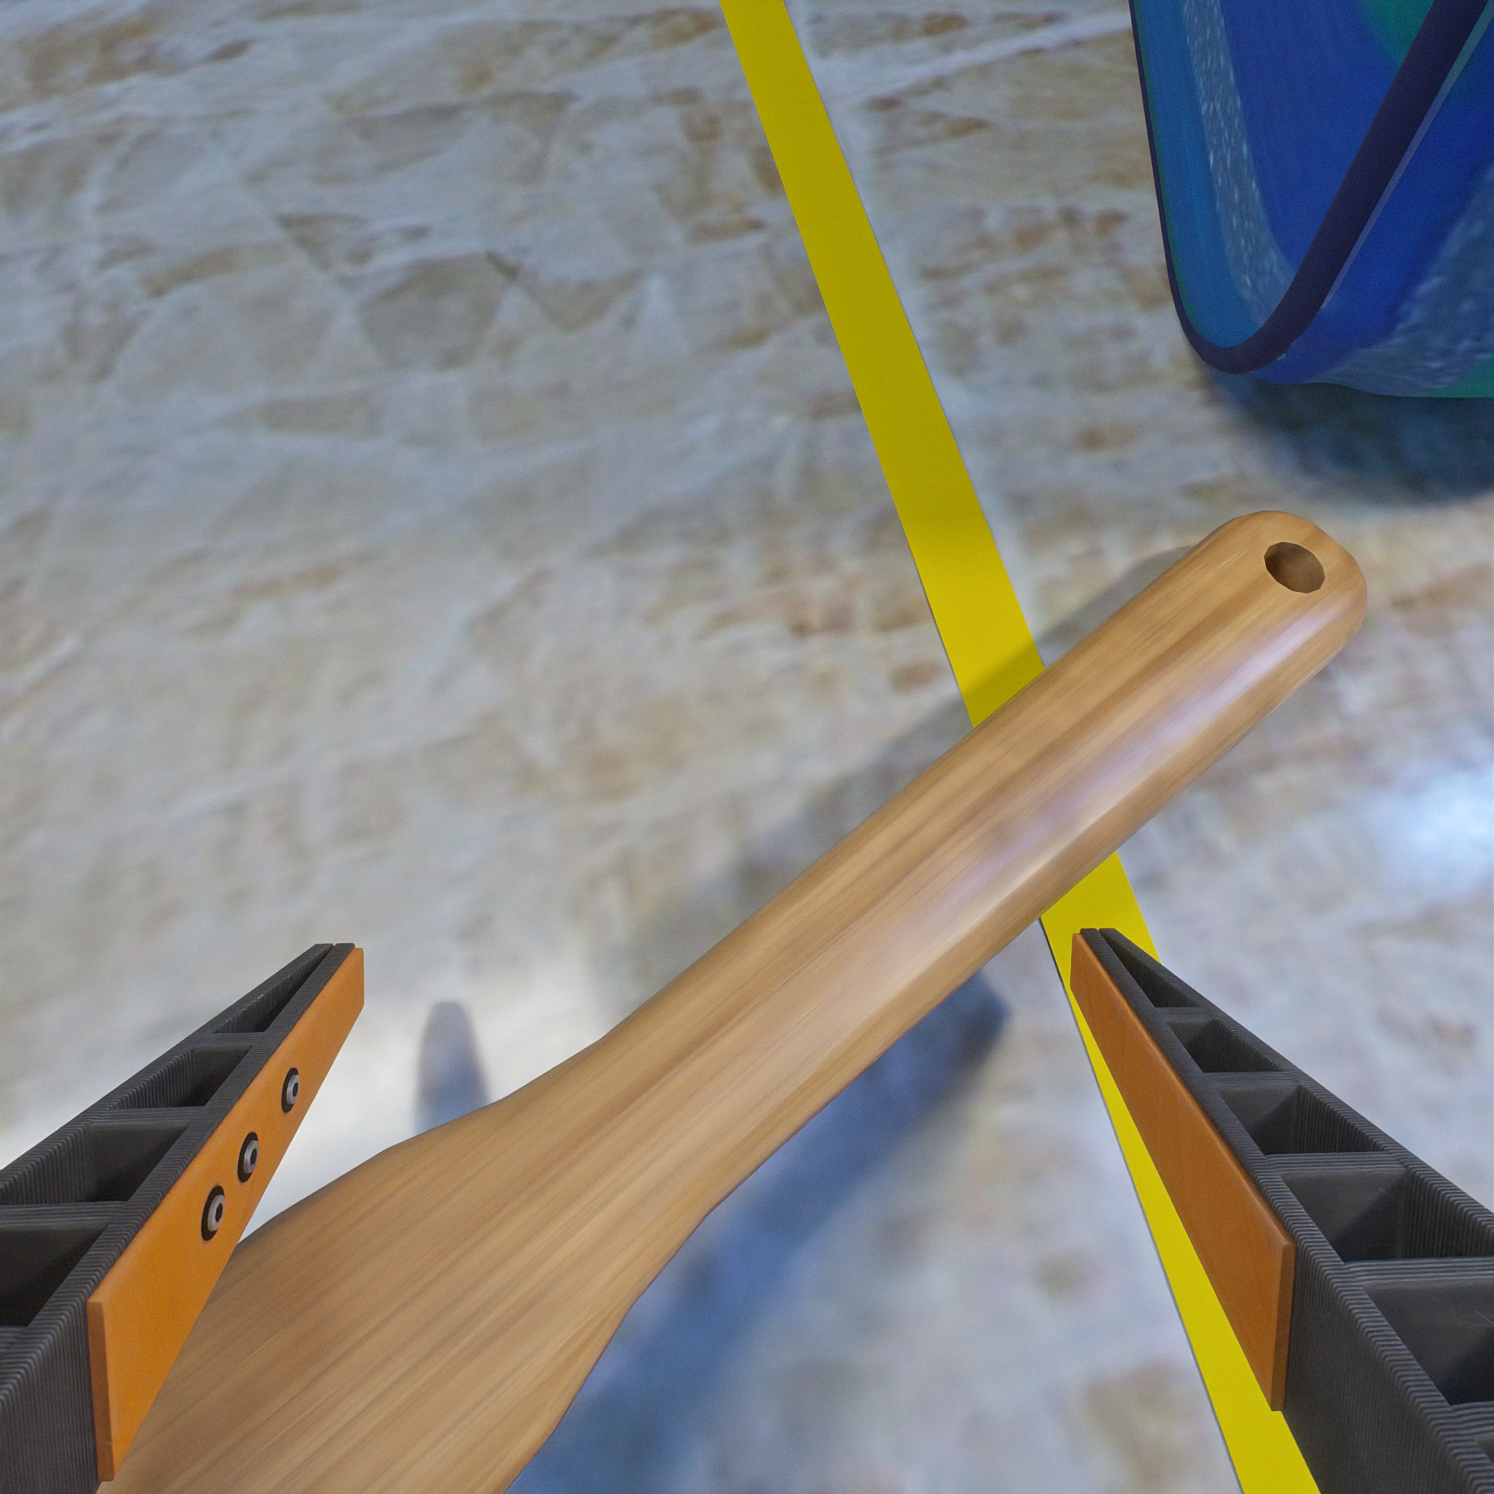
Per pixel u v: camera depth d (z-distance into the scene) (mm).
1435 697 169
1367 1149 96
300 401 190
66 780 158
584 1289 102
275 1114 103
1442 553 181
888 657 169
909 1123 139
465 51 234
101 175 214
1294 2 143
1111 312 204
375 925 149
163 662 166
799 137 223
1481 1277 80
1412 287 140
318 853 153
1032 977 148
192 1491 90
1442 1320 80
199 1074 106
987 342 200
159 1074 101
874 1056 120
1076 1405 126
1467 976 150
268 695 164
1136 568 178
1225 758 163
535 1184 105
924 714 165
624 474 184
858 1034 118
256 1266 99
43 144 217
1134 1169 137
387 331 197
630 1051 113
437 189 214
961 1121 140
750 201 215
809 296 204
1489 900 154
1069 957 149
